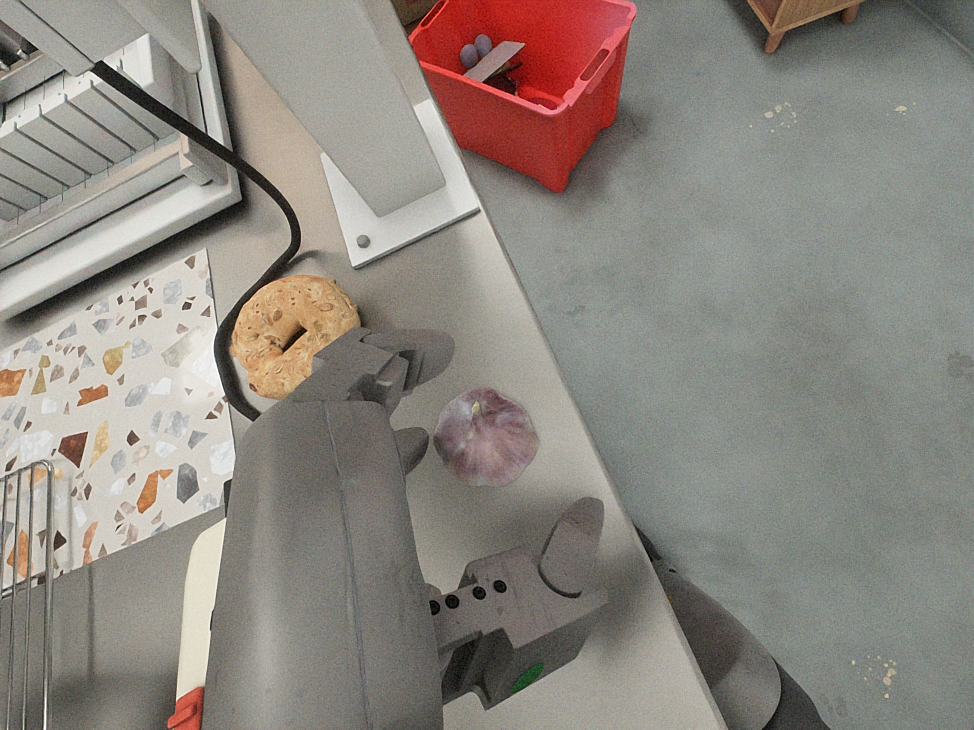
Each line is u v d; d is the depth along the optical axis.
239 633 0.068
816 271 1.098
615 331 1.169
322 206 0.333
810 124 1.219
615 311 1.186
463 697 0.215
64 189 0.378
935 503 0.907
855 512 0.933
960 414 0.942
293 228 0.304
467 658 0.111
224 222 0.352
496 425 0.212
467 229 0.297
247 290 0.317
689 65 1.369
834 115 1.211
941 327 0.999
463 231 0.297
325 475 0.088
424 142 0.267
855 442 0.971
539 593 0.110
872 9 1.282
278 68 0.199
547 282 1.258
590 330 1.186
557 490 0.234
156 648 0.258
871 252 1.082
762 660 0.359
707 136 1.281
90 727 0.253
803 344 1.055
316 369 0.135
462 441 0.211
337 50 0.202
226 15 0.175
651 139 1.321
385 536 0.084
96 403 0.324
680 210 1.230
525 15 1.254
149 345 0.330
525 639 0.097
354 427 0.103
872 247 1.085
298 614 0.069
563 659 0.117
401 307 0.290
